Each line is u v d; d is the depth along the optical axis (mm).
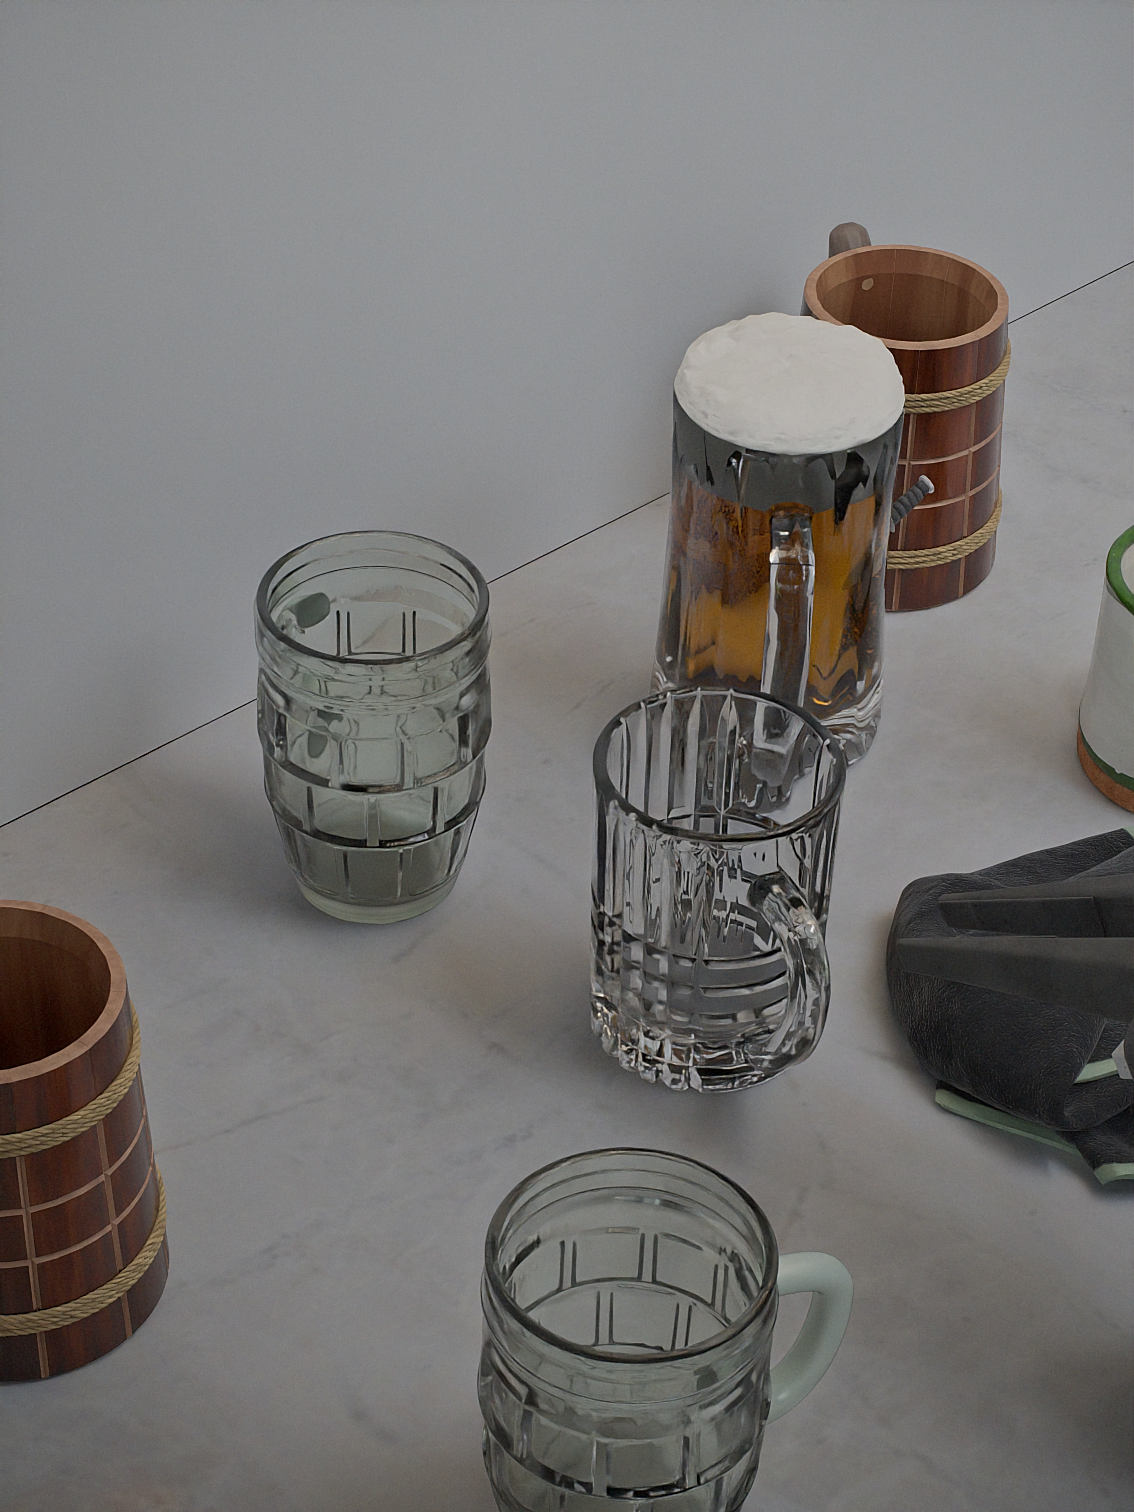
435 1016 1245
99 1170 1065
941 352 1386
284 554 1365
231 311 1277
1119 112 1636
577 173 1378
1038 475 1550
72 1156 1052
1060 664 1433
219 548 1336
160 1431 1084
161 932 1279
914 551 1440
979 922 1140
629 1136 1198
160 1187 1127
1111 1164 1177
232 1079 1216
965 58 1526
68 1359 1097
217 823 1332
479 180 1338
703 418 1269
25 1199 1053
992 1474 1079
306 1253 1148
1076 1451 1088
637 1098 1214
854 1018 1251
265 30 1219
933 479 1422
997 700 1411
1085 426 1585
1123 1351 1123
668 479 1524
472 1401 1098
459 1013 1247
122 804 1340
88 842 1320
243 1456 1077
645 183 1411
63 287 1211
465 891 1303
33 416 1231
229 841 1323
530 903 1298
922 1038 1219
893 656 1434
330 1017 1243
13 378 1215
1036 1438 1092
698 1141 1197
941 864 1324
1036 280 1657
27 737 1312
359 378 1345
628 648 1433
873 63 1480
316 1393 1099
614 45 1355
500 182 1347
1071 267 1674
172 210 1230
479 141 1327
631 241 1423
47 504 1258
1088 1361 1119
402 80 1280
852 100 1483
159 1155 1184
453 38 1289
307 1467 1074
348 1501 1063
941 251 1448
